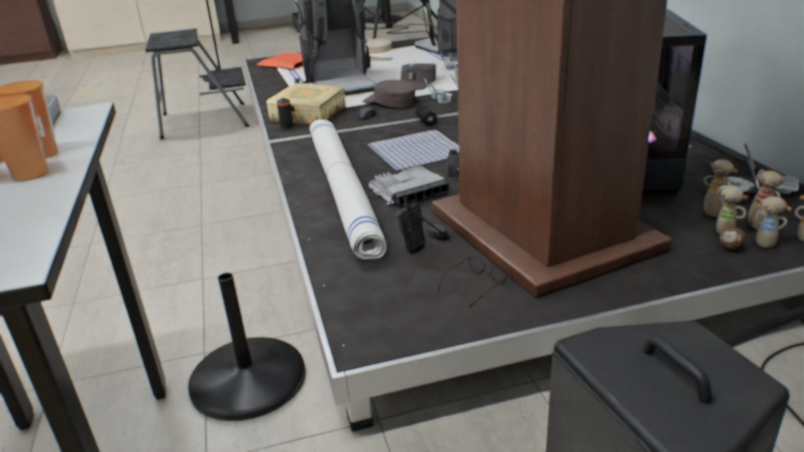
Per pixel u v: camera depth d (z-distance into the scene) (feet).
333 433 4.960
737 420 2.920
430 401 5.198
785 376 5.208
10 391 4.988
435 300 5.285
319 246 6.171
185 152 10.398
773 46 6.902
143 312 5.100
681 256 5.645
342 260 5.921
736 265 5.472
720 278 5.319
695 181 6.916
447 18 11.688
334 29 10.666
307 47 10.673
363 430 4.968
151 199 8.898
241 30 18.753
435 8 17.373
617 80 4.853
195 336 6.131
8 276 2.548
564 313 5.031
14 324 2.701
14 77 15.427
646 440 2.884
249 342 5.831
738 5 7.264
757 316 5.897
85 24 16.421
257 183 9.160
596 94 4.821
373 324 5.052
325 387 5.412
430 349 4.747
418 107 9.079
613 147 5.125
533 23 4.711
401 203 6.814
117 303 6.700
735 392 3.072
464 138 6.094
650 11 4.716
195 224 8.162
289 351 5.691
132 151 10.580
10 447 5.030
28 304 2.725
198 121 11.729
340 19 10.578
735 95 7.549
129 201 8.883
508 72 5.159
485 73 5.471
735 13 7.327
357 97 10.227
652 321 5.157
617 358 3.329
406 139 8.438
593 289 5.289
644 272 5.461
